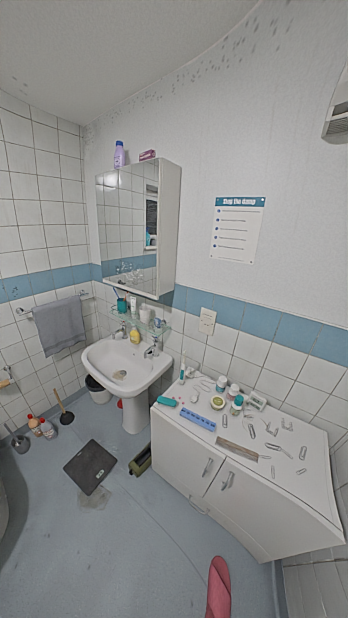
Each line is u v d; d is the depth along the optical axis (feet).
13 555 2.400
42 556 2.388
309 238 1.790
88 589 2.189
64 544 2.485
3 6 1.532
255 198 1.987
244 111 1.701
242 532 2.278
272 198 1.884
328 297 1.840
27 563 2.346
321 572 1.703
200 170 2.263
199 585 2.230
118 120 2.736
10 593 2.202
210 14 1.433
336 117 1.147
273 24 1.356
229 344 2.853
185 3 1.386
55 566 2.322
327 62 1.246
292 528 1.593
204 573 2.306
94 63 1.861
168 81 2.032
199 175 2.295
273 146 1.681
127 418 4.454
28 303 3.613
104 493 3.216
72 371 5.032
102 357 4.128
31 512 2.781
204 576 2.286
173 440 2.501
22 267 3.330
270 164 1.768
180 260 2.940
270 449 1.996
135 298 3.598
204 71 1.757
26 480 3.220
